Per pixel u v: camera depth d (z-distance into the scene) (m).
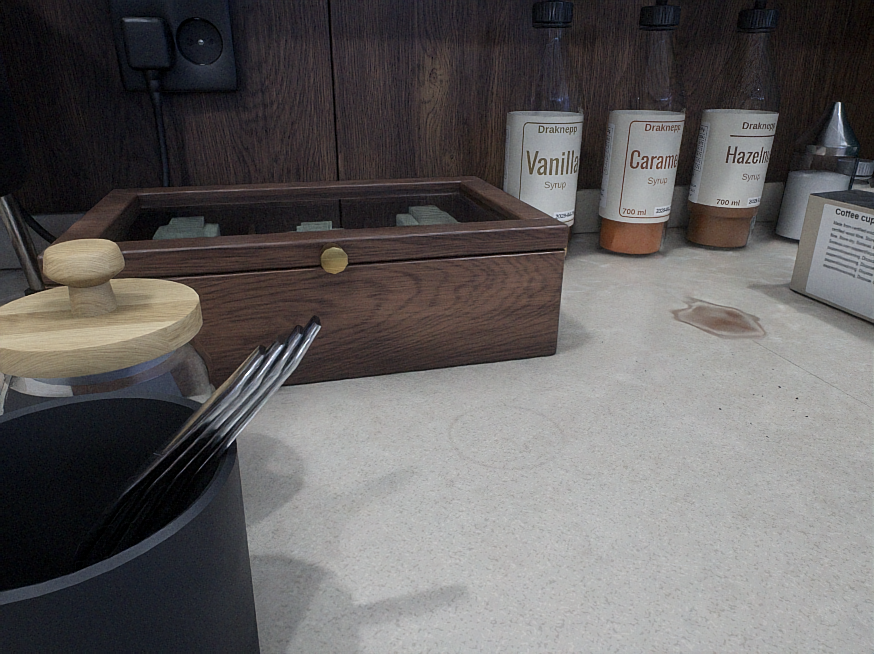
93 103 0.568
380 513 0.275
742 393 0.379
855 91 0.777
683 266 0.618
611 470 0.306
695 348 0.439
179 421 0.197
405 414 0.353
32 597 0.124
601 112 0.700
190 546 0.147
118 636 0.138
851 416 0.355
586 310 0.505
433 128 0.657
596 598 0.232
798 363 0.418
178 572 0.145
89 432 0.200
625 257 0.645
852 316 0.498
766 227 0.771
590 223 0.732
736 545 0.259
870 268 0.475
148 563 0.137
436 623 0.221
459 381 0.390
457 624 0.221
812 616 0.226
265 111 0.608
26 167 0.440
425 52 0.626
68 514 0.205
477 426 0.342
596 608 0.228
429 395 0.373
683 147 0.744
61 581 0.127
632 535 0.264
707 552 0.255
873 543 0.261
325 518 0.272
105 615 0.134
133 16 0.534
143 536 0.171
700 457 0.317
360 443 0.326
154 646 0.145
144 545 0.137
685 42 0.694
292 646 0.212
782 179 0.799
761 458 0.317
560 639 0.216
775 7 0.706
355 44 0.606
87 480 0.205
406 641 0.214
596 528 0.268
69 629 0.131
